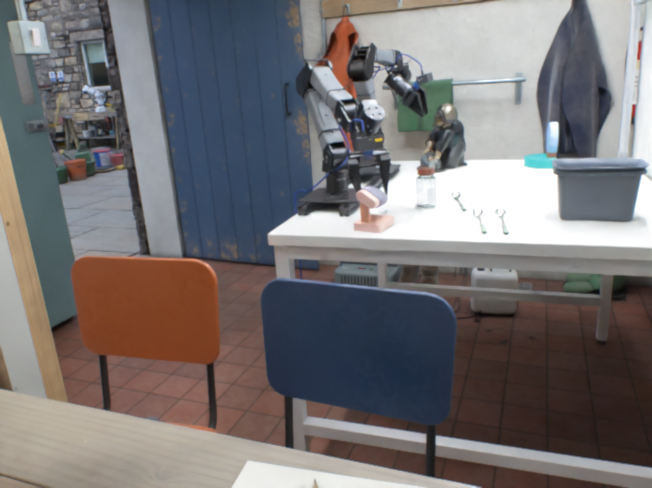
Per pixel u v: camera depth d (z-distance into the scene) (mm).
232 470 653
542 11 2719
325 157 1630
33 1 12073
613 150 2790
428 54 2975
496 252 1252
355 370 982
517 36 2793
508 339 2461
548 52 2746
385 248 1338
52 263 2755
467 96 2967
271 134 3333
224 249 3761
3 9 2438
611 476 1338
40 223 2677
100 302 1246
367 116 1397
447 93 2829
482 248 1260
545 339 2438
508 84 2875
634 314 2618
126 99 3708
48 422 773
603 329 2338
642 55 2020
